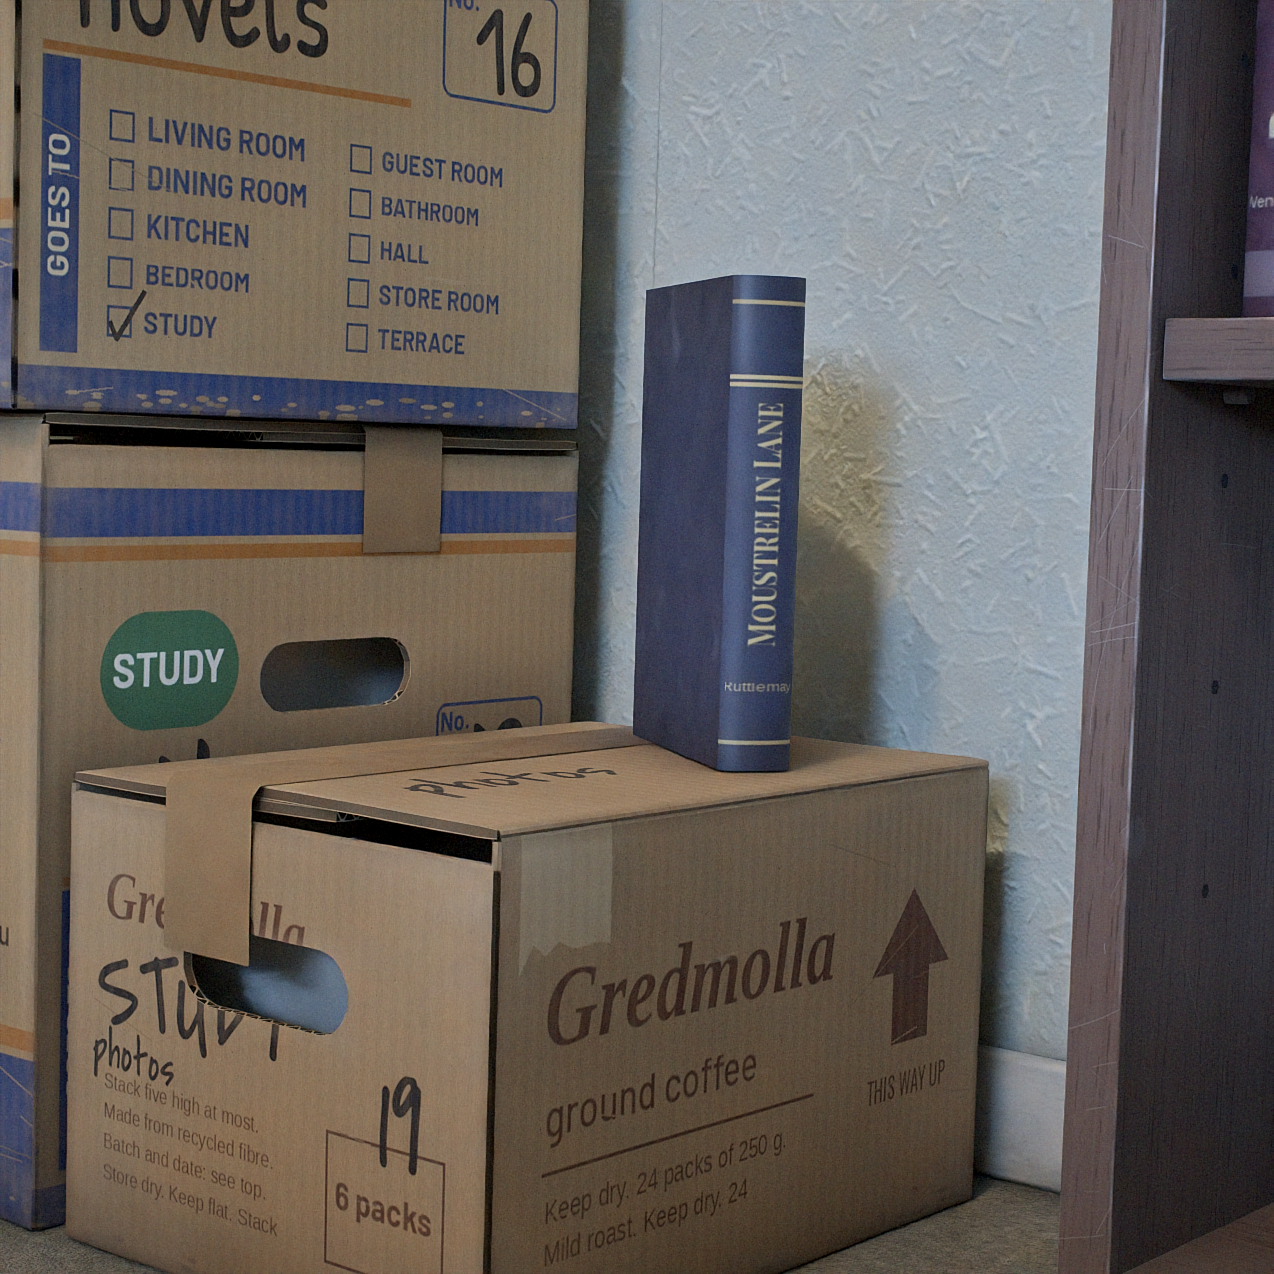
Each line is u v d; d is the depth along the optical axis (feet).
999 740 3.809
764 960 3.251
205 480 3.542
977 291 3.804
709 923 3.157
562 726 4.033
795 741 3.783
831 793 3.341
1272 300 2.451
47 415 3.336
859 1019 3.425
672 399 3.606
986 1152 3.805
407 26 3.748
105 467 3.407
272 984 3.320
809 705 4.036
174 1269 3.244
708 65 4.119
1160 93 2.387
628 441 4.260
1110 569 2.440
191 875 3.184
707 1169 3.187
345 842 3.008
